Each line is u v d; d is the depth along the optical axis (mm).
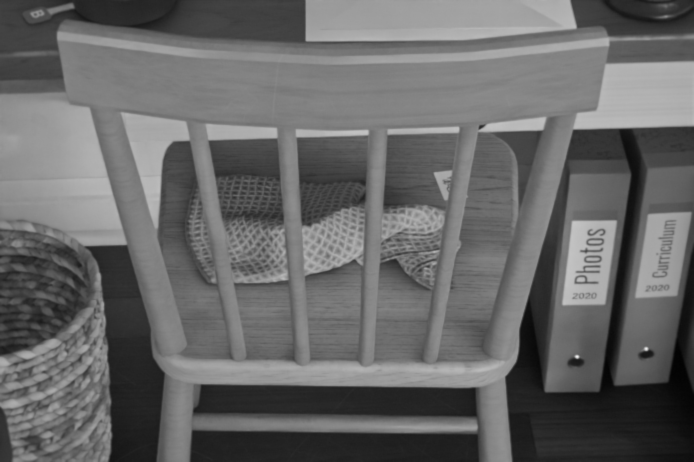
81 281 1944
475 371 1530
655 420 2094
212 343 1550
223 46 1203
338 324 1571
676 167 1919
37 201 2324
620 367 2121
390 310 1587
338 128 1234
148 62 1220
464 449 2053
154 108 1246
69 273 1959
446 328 1568
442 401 2119
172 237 1672
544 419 2094
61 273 1973
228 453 2046
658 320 2074
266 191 1728
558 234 1998
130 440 2062
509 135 2309
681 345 2188
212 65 1207
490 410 1606
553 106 1251
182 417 1617
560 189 1979
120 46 1219
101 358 1903
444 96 1221
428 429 1845
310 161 1774
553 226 2040
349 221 1634
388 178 1751
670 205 1954
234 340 1502
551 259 2060
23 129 2255
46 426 1852
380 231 1362
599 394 2130
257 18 1458
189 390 1605
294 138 1263
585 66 1235
